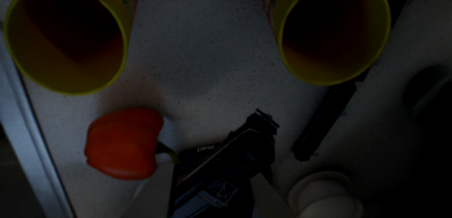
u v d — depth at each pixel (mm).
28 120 386
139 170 353
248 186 172
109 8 201
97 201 482
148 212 138
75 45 278
